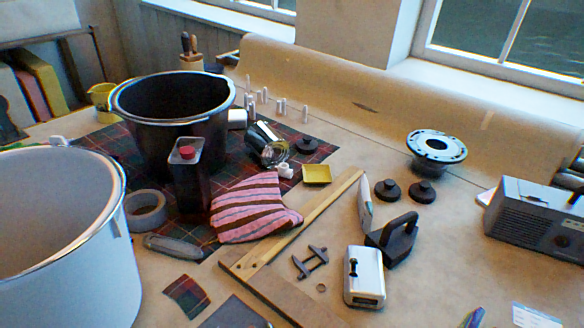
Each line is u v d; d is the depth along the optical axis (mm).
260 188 915
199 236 815
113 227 507
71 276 449
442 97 1161
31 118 2201
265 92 1366
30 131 1153
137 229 809
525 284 748
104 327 552
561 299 721
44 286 424
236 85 1530
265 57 1547
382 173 1052
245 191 902
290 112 1347
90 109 1295
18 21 1924
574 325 675
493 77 1555
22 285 403
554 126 1009
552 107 1323
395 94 1237
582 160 1069
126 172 924
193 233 821
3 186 599
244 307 673
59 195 652
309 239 825
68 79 2813
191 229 831
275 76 1536
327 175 1015
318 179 1001
